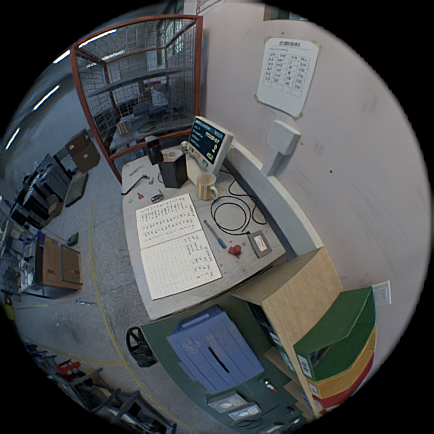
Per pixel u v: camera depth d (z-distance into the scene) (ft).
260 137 1.430
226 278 1.398
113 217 5.103
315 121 0.668
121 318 3.186
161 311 1.172
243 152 1.742
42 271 1.672
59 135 6.203
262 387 0.802
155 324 1.436
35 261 1.386
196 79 1.445
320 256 0.891
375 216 0.437
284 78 0.592
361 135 0.329
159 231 1.594
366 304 0.356
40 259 1.750
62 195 5.342
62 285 2.370
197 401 0.657
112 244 4.510
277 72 0.588
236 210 1.830
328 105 0.446
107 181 6.215
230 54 0.765
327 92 0.361
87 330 2.467
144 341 2.130
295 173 1.205
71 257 3.483
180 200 1.830
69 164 7.846
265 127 1.262
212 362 0.784
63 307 2.545
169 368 1.058
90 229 4.713
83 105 0.808
